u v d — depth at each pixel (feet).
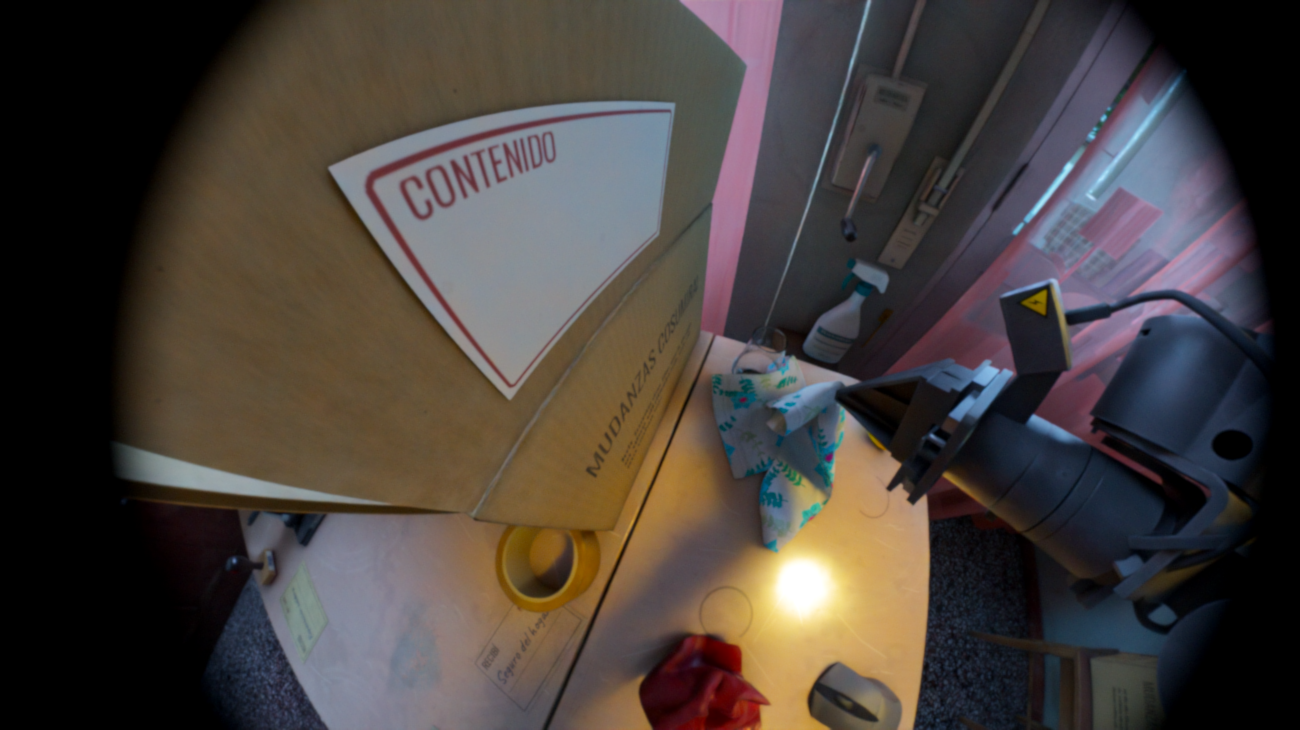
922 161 0.880
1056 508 0.197
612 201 0.267
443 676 0.471
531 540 0.781
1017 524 0.252
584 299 0.313
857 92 0.768
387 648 0.468
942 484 1.994
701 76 0.286
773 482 0.897
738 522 0.878
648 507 0.899
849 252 1.460
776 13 0.440
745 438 1.062
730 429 1.087
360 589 0.557
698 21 0.196
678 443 1.051
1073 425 0.894
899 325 1.763
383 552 0.664
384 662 0.436
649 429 0.932
